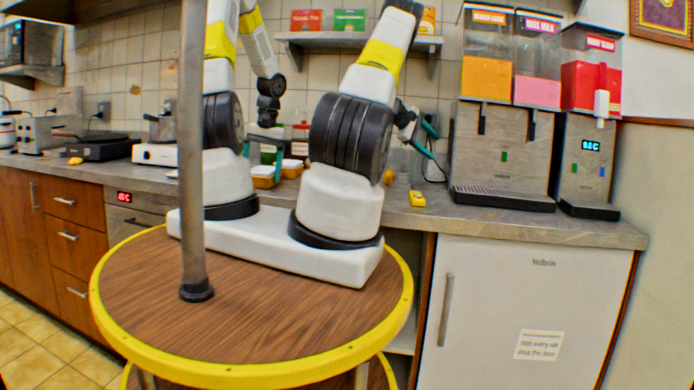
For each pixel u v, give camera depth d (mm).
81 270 1385
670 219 727
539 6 1349
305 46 1572
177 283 511
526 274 956
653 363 706
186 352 362
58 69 1920
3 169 1479
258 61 998
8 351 1285
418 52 1506
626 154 999
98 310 400
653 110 1286
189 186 448
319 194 562
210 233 634
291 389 637
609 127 1031
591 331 930
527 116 1117
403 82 1541
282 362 373
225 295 497
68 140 1724
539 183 1141
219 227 628
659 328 711
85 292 1405
